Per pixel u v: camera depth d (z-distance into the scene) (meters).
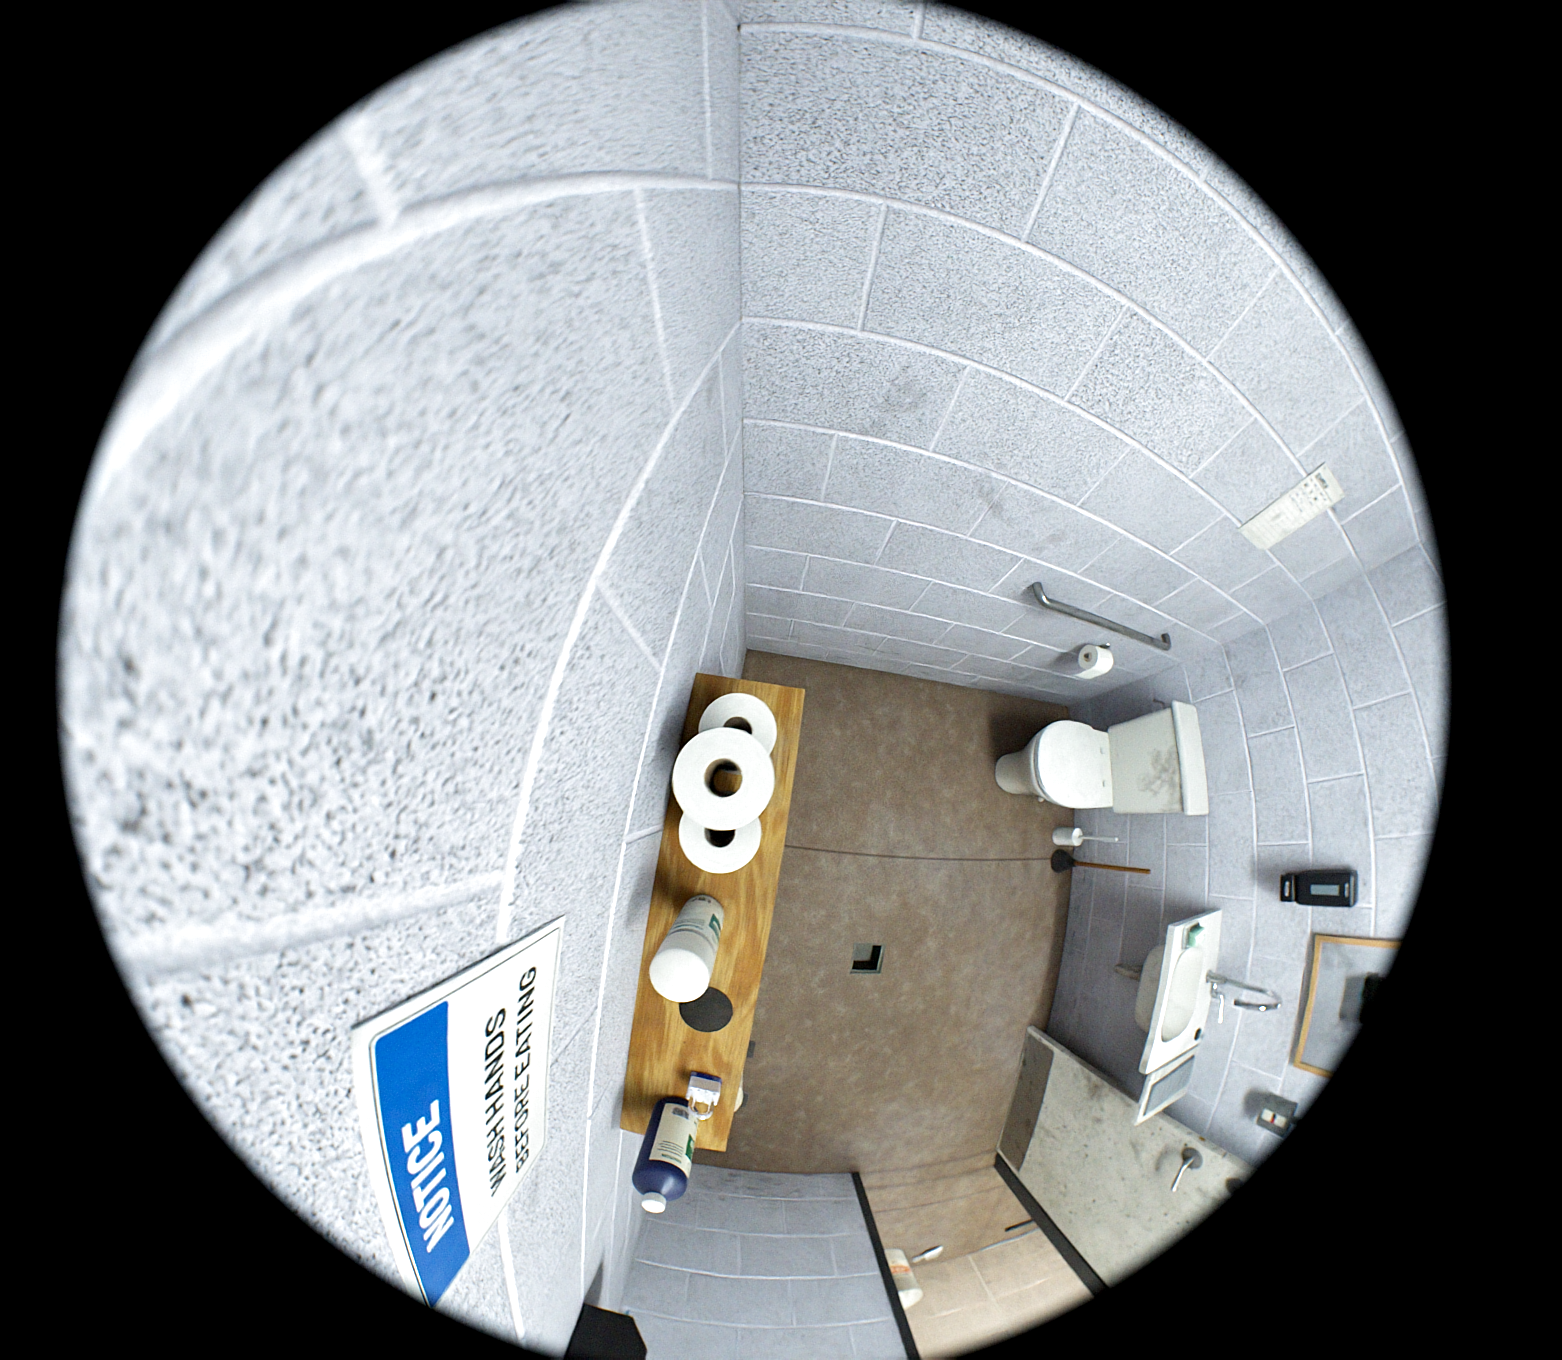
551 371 0.118
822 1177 0.767
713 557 0.589
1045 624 0.997
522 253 0.068
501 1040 0.121
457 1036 0.091
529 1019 0.152
